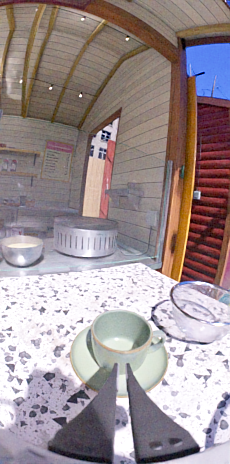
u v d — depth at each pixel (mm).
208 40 581
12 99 1421
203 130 1871
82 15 492
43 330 214
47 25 580
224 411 94
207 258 1892
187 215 900
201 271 1955
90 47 1128
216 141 1736
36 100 1660
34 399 92
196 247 2029
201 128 1897
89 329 232
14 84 1201
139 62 1130
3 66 804
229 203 1656
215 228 1816
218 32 460
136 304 356
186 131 846
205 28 460
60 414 87
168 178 827
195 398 126
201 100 1779
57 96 1745
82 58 1261
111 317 220
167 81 867
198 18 403
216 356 198
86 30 805
